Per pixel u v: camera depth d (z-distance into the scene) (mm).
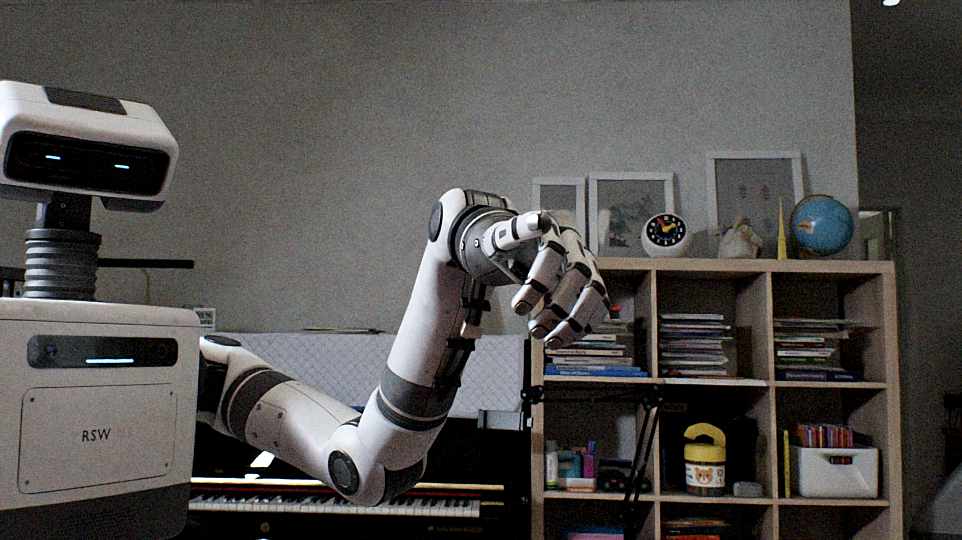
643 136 3311
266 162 3373
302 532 2584
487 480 2759
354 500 936
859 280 2985
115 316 979
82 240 1008
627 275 3078
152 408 1015
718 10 3357
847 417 3075
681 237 2940
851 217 2990
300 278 3310
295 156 3370
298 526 2586
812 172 3262
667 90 3328
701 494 2796
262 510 2623
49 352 905
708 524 2787
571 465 2857
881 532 2768
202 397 1107
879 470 2799
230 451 2830
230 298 3314
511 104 3353
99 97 1038
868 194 5016
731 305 3216
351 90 3392
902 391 4919
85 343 942
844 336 2806
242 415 1066
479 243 700
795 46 3324
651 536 2808
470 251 713
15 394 872
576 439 3184
